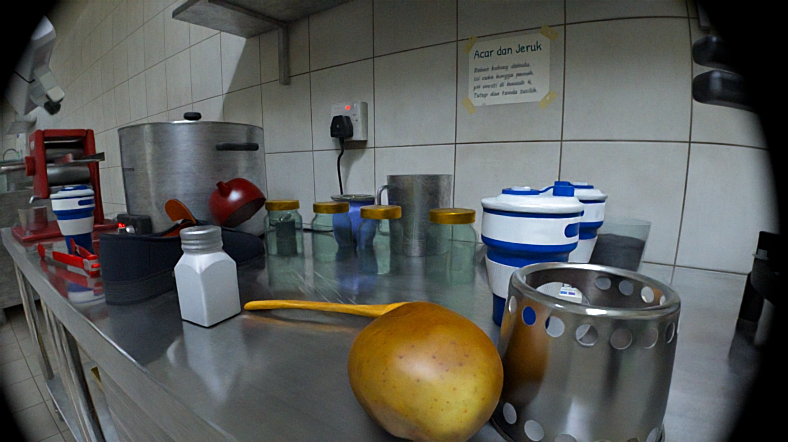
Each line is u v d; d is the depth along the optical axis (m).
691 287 0.427
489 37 0.628
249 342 0.313
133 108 1.504
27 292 1.096
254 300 0.414
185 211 0.492
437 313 0.195
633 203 0.550
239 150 0.657
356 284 0.468
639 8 0.484
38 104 0.402
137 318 0.359
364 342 0.191
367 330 0.203
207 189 0.644
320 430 0.205
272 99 0.976
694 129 0.479
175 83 1.258
